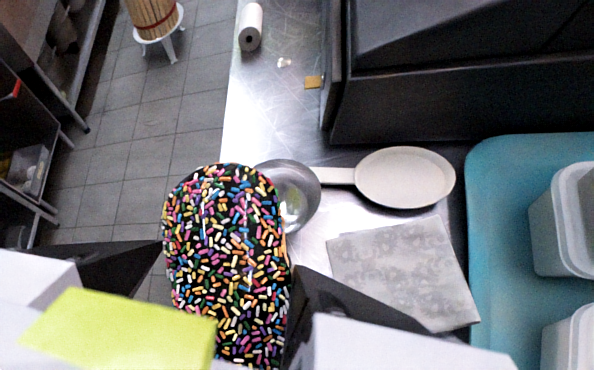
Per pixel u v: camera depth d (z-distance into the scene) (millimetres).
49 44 1530
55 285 68
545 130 258
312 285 84
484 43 202
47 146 1538
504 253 266
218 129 1376
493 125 266
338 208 338
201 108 1431
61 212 1640
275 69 395
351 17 255
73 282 74
